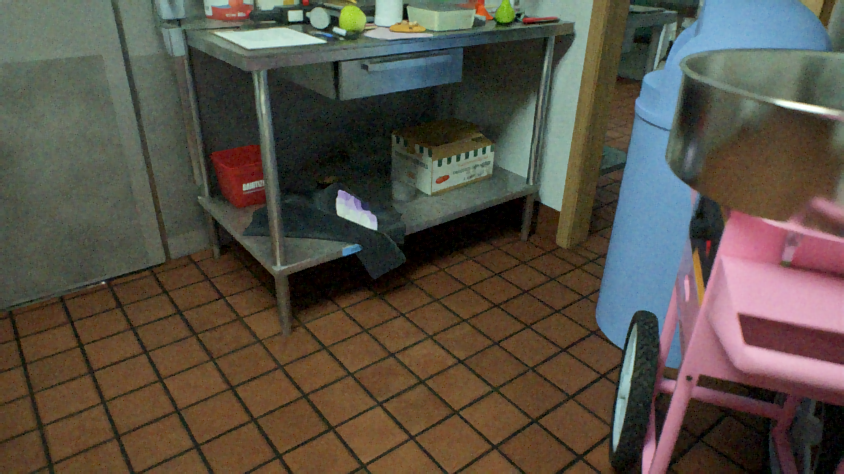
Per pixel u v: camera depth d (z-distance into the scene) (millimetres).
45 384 1646
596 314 1993
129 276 2161
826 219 742
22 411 1553
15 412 1550
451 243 2455
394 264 1934
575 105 2209
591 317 2004
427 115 2798
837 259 833
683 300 1107
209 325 1909
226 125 2199
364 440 1495
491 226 2608
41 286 1984
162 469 1400
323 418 1561
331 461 1433
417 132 2285
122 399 1602
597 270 2287
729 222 861
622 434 1258
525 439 1512
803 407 1315
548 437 1520
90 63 1819
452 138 2230
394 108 2659
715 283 885
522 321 1975
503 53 2428
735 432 1552
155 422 1532
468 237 2507
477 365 1766
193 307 1999
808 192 743
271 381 1681
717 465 1453
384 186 2295
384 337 1876
